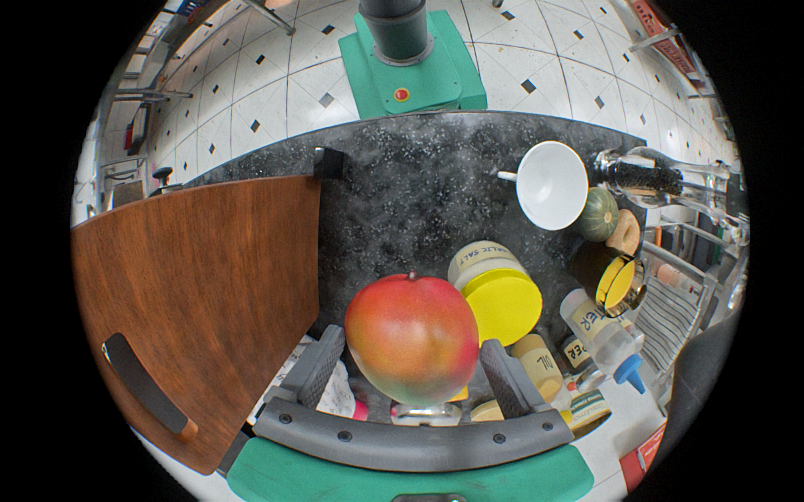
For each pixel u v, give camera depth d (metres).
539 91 0.702
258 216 0.161
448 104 0.583
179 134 0.881
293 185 0.209
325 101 0.804
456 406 0.362
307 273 0.277
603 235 0.201
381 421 0.438
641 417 0.168
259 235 0.167
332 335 0.122
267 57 0.728
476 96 0.641
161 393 0.078
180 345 0.070
